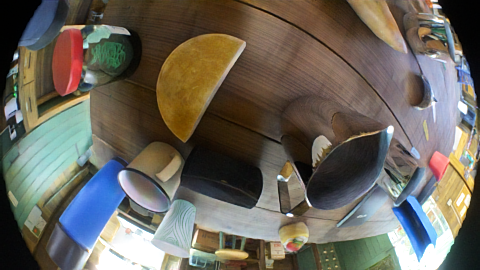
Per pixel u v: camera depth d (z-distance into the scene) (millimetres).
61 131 654
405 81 136
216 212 291
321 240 380
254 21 135
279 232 311
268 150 212
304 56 150
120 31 102
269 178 237
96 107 189
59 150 649
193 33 143
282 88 171
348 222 306
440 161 153
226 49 129
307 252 1731
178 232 205
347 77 155
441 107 123
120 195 198
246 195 171
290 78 164
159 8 123
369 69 144
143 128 205
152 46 148
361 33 121
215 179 170
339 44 136
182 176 160
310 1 114
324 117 107
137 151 227
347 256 1525
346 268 1358
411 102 150
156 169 164
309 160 97
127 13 119
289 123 146
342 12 113
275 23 134
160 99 154
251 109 185
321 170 165
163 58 157
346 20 117
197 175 167
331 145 83
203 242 1366
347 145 152
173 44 149
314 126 108
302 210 124
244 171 191
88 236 97
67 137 754
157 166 168
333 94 168
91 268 509
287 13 127
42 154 404
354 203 280
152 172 156
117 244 1026
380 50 125
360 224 326
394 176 128
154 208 182
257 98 178
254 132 202
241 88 173
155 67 162
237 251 977
